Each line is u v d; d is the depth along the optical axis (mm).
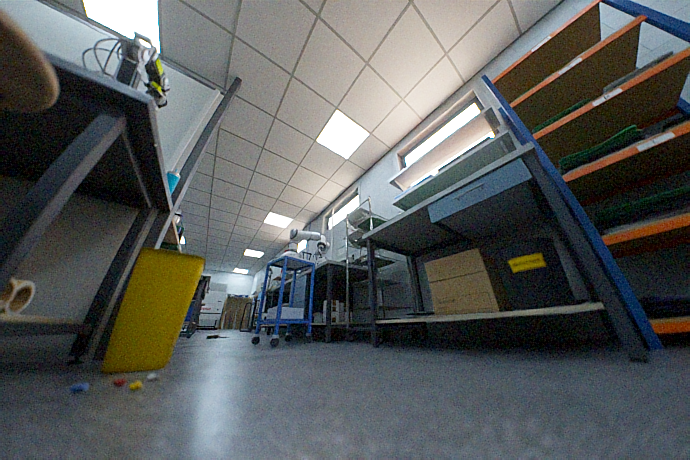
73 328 613
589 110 864
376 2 1469
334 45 1736
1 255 328
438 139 2351
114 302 874
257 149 2806
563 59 1187
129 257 911
